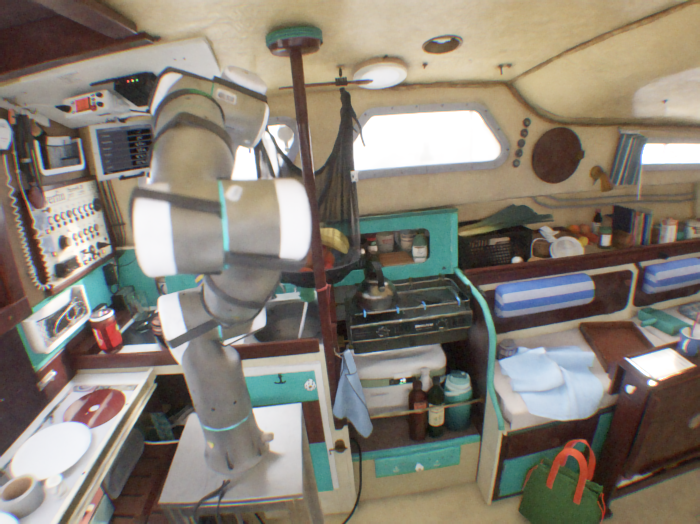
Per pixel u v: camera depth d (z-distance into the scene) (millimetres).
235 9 749
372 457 1443
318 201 1226
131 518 903
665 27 822
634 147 1462
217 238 361
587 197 2115
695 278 1607
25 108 978
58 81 892
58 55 751
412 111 1426
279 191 394
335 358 1228
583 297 1561
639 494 1288
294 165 1381
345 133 1218
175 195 344
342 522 1421
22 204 980
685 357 1098
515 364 1436
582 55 1113
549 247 1794
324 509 1453
